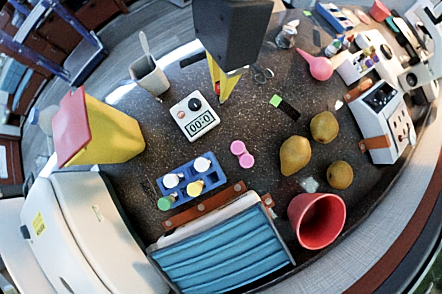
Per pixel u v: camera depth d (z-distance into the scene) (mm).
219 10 99
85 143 159
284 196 328
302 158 274
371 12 347
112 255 207
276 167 333
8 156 940
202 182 268
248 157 320
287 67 348
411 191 191
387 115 247
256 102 344
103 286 143
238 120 342
